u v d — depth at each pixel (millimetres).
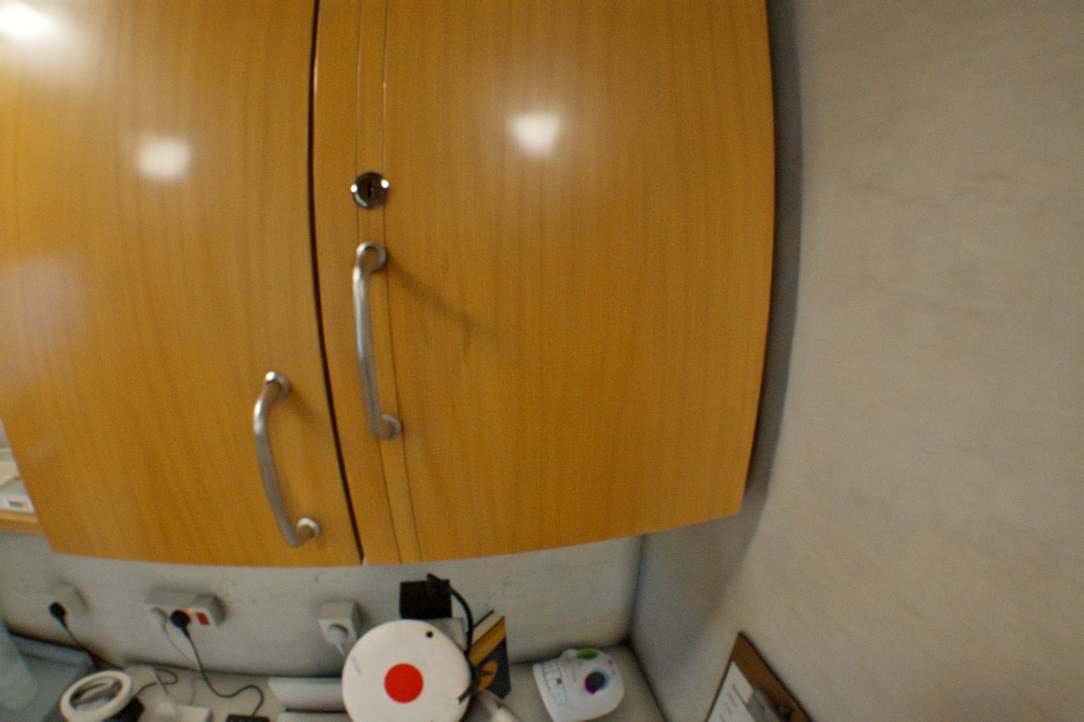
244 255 248
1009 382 168
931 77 183
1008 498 165
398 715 228
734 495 387
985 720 145
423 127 253
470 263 283
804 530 350
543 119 268
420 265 277
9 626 508
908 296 238
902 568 238
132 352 242
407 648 261
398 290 278
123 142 203
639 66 269
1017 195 149
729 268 324
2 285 196
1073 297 126
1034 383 152
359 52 230
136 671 446
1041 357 147
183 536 284
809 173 317
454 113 255
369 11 223
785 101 326
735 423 364
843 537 301
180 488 275
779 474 390
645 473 356
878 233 257
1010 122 142
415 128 253
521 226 284
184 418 264
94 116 191
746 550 442
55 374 227
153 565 569
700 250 315
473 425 313
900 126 218
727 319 336
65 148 189
